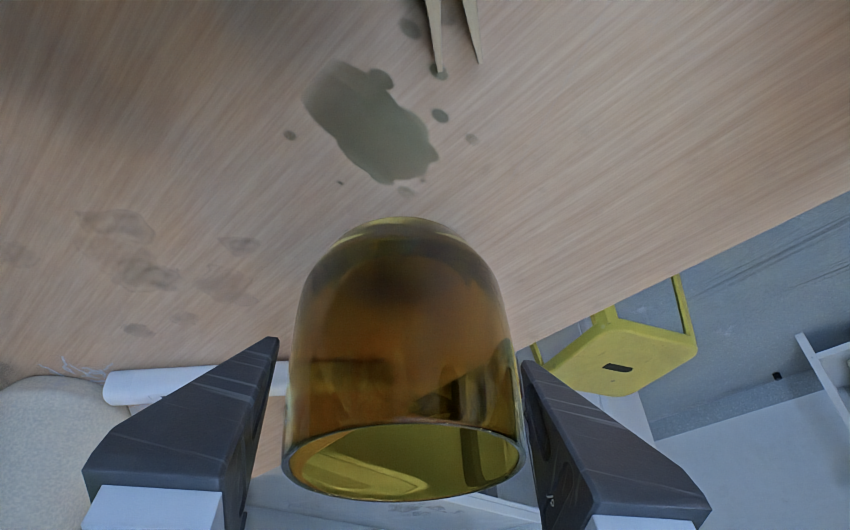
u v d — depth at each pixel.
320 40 0.143
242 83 0.152
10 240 0.200
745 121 0.169
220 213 0.193
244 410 0.121
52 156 0.170
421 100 0.159
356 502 1.193
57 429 0.262
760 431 2.394
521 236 0.209
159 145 0.168
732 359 2.249
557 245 0.214
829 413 2.237
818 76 0.157
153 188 0.182
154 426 0.111
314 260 0.216
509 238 0.209
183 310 0.240
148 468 0.100
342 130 0.165
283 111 0.160
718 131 0.172
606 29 0.143
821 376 1.982
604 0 0.137
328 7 0.136
